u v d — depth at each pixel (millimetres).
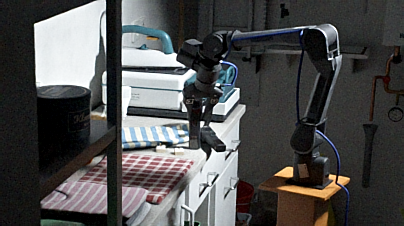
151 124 2755
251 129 4063
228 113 2818
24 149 1126
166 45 2848
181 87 2784
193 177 2350
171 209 2248
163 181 2231
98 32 2901
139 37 3310
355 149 3975
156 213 2042
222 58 2324
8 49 1053
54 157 1559
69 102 1622
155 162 2379
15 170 1106
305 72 3926
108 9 1724
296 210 2277
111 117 1790
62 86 1706
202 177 2539
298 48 3751
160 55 2857
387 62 3751
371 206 4036
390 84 3853
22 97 1105
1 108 1050
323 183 2258
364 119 3926
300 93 3959
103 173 2287
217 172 2743
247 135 4076
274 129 4037
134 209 1941
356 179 4015
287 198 2281
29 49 1111
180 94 2789
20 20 1078
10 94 1071
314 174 2257
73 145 1629
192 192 2433
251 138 4076
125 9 3148
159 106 2815
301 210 2270
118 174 1800
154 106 2819
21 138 1114
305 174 2261
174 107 2803
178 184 2234
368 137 3835
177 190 2195
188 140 2572
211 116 2720
